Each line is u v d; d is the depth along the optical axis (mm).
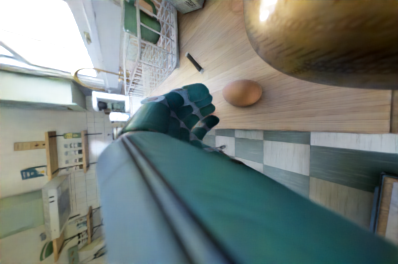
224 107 184
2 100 911
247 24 58
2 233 1055
